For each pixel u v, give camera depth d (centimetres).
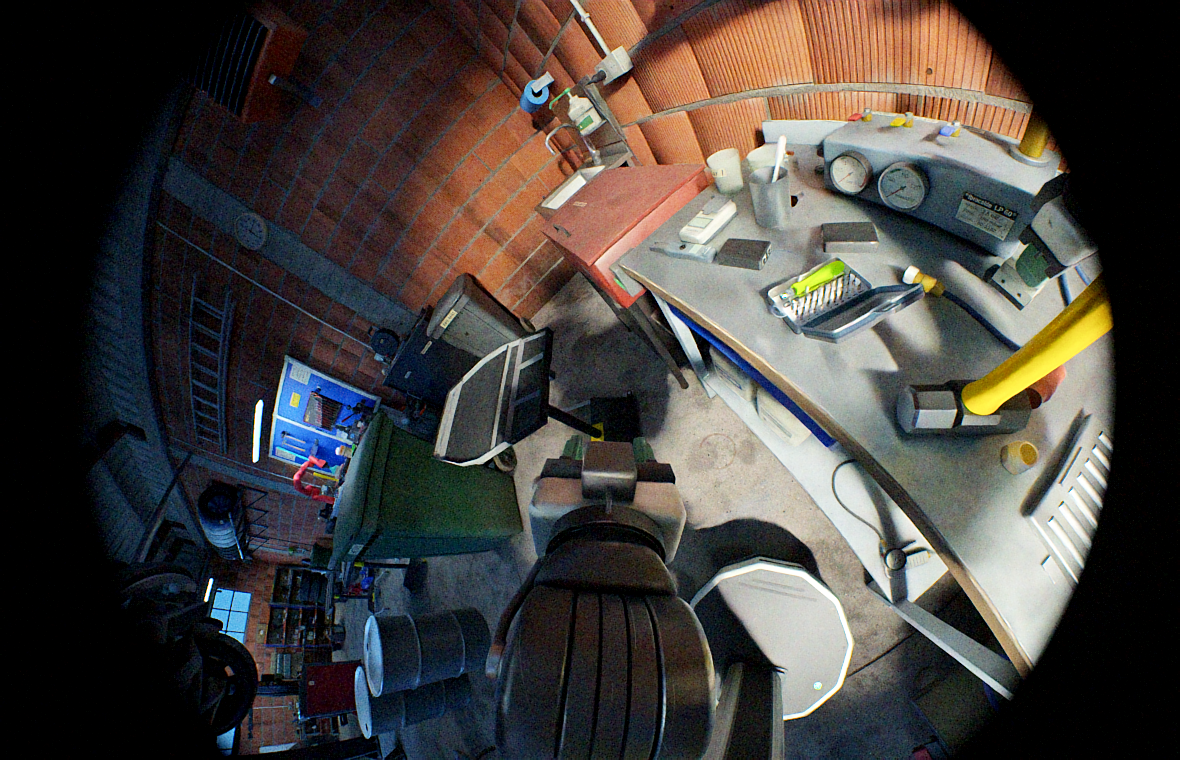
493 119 132.2
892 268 20.7
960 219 12.6
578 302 225.2
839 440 21.6
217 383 119.2
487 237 193.4
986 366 11.0
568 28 49.9
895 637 34.5
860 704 29.0
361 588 294.8
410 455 112.6
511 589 132.3
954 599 27.3
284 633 245.2
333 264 144.8
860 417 19.2
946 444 12.6
